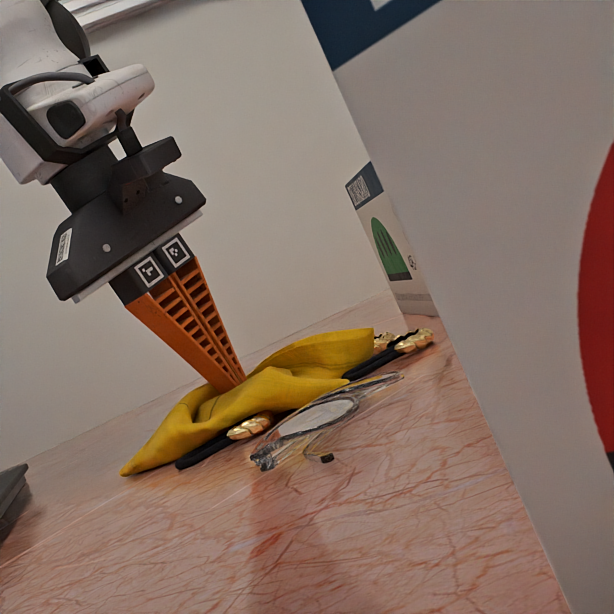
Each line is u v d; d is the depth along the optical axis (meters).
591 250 0.136
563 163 0.134
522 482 0.157
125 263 0.684
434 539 0.277
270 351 1.272
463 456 0.349
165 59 1.397
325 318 1.424
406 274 0.856
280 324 1.412
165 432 0.649
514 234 0.143
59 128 0.628
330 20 0.152
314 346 0.687
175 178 0.718
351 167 1.447
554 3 0.128
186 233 1.390
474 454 0.345
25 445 1.329
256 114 1.421
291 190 1.426
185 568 0.370
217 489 0.498
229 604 0.303
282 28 1.436
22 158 0.651
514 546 0.245
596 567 0.153
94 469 0.841
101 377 1.355
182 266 0.727
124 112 0.631
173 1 1.404
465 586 0.234
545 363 0.147
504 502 0.281
